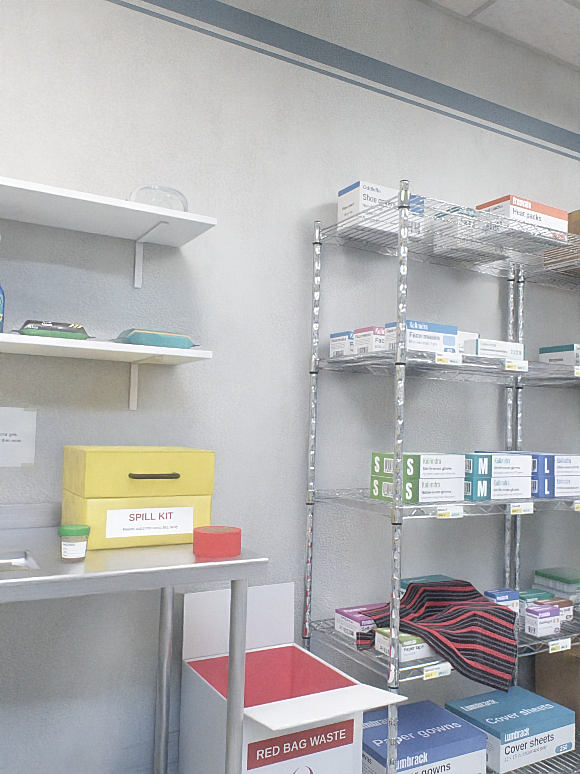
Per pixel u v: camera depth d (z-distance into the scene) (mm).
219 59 1989
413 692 2292
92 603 1763
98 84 1807
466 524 2434
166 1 1910
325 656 2119
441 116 2425
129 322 1832
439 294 2398
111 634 1786
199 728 1705
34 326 1553
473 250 2279
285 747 1581
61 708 1717
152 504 1487
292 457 2078
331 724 1646
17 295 1691
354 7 2243
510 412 2500
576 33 2554
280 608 1994
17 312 1690
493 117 2558
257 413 2021
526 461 2011
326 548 2131
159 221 1660
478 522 2464
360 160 2238
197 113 1949
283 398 2067
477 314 2489
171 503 1509
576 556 2732
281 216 2081
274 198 2070
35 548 1421
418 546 2319
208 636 1875
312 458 2062
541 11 2426
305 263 2120
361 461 2208
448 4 2401
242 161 2018
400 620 1820
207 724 1662
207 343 1946
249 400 2009
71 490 1526
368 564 2211
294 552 2072
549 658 2416
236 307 1995
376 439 2241
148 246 1865
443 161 2425
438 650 1752
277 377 2059
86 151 1786
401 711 2057
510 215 2032
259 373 2028
